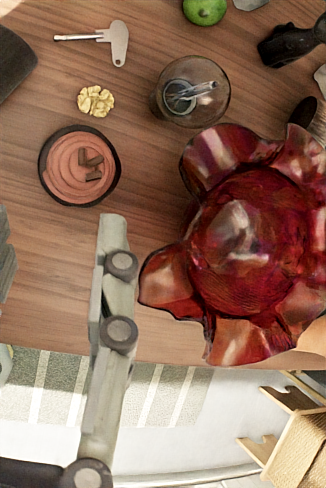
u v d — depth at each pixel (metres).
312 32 0.281
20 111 0.275
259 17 0.338
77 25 0.275
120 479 1.467
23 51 0.223
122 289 0.145
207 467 1.704
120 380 0.119
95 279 0.143
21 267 0.300
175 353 0.378
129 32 0.293
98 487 0.087
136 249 0.337
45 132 0.286
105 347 0.124
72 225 0.310
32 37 0.264
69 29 0.274
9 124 0.273
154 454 1.544
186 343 0.380
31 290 0.307
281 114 0.370
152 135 0.322
